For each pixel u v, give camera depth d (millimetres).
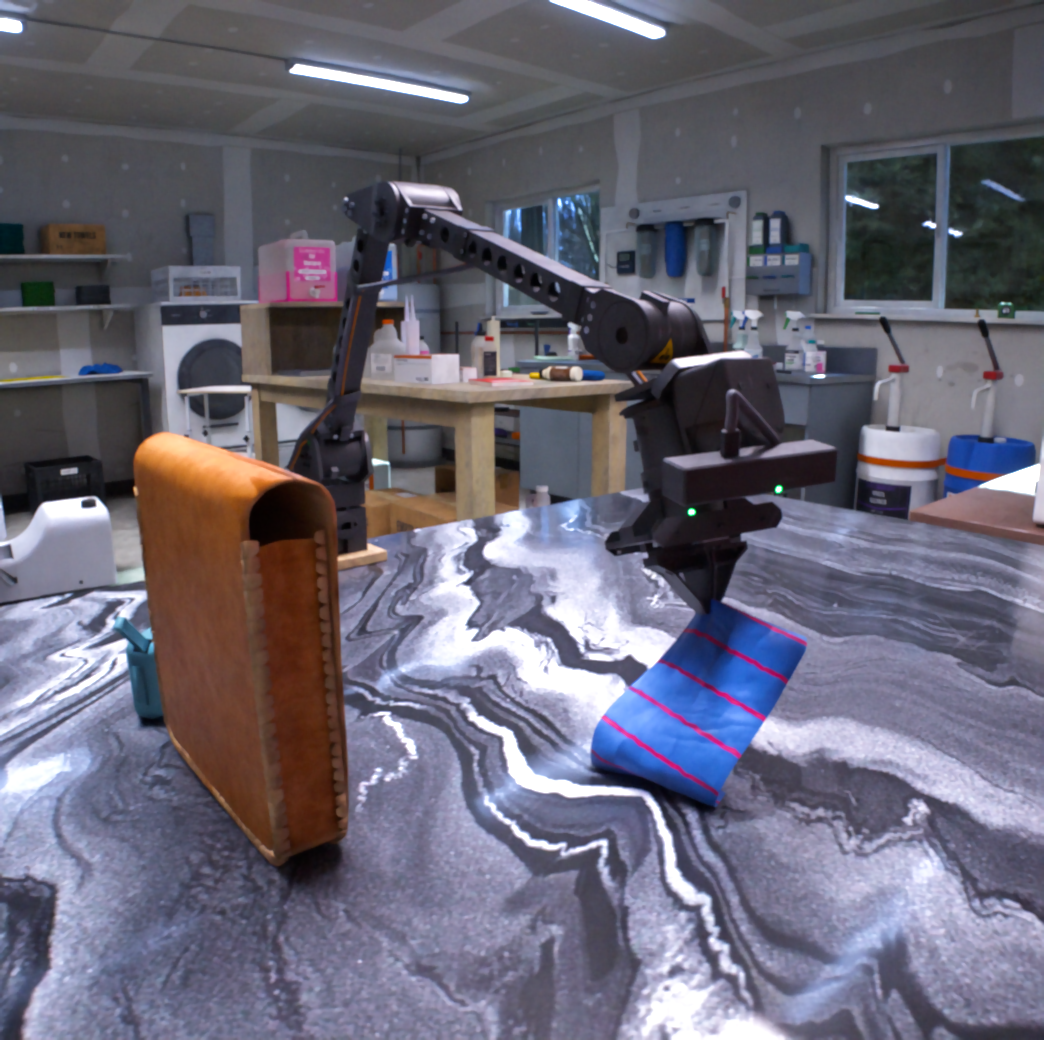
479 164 5958
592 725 697
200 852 509
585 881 488
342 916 453
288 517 496
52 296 4755
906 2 3088
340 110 5029
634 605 1007
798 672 797
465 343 6414
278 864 492
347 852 516
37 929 424
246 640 458
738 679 577
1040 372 3268
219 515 463
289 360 3883
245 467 470
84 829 525
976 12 3125
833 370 4049
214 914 449
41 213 4794
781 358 4276
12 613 956
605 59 4074
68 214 4904
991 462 3149
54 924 429
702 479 511
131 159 5091
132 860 495
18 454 4978
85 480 5297
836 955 412
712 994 390
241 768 511
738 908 457
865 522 1437
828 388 3613
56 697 729
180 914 447
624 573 1141
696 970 408
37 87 4080
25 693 734
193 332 4919
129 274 5243
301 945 427
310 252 3499
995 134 3302
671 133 4586
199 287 5134
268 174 5743
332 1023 372
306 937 434
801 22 3408
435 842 530
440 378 2783
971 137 3387
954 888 459
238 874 488
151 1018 368
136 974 397
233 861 501
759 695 564
